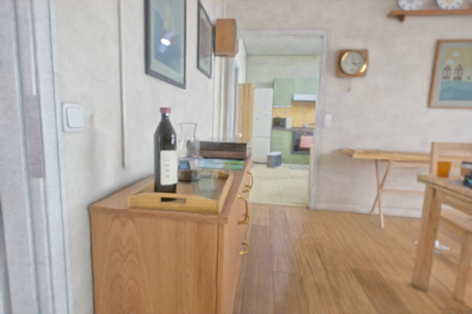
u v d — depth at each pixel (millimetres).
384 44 2792
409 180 2945
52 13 619
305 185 4335
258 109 6220
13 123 603
